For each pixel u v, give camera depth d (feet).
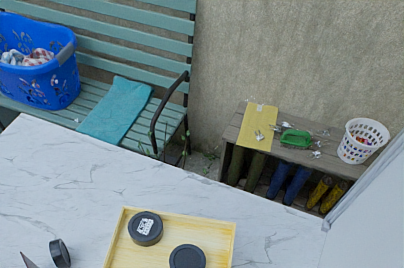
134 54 4.577
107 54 5.219
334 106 4.340
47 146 2.787
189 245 1.745
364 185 1.869
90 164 2.684
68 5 4.422
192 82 4.989
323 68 3.964
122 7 4.133
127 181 2.593
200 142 6.140
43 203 2.499
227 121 5.386
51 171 2.653
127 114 4.774
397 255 1.193
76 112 4.962
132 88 4.997
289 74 4.215
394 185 1.486
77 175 2.629
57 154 2.742
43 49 4.685
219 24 4.033
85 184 2.584
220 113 5.298
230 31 4.051
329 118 4.530
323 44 3.727
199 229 1.889
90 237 2.349
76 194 2.537
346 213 2.061
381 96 3.963
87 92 5.194
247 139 4.463
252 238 2.330
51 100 4.693
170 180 2.593
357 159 4.267
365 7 3.261
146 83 5.410
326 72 3.991
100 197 2.520
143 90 4.913
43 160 2.711
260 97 4.707
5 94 4.997
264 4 3.624
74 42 4.349
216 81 4.788
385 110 4.094
